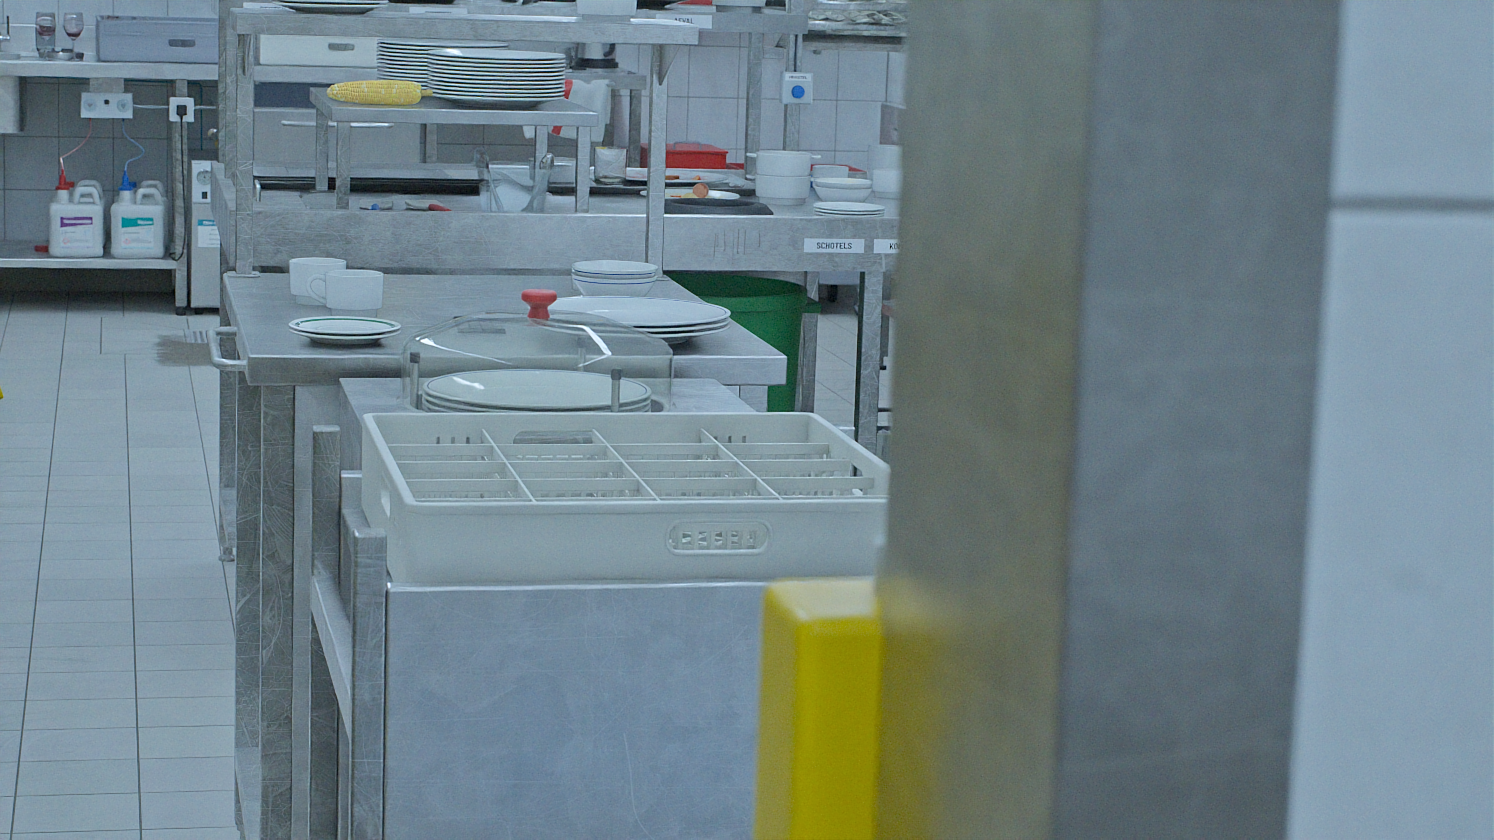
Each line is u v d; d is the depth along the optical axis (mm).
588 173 5642
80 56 10485
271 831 3766
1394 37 678
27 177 10966
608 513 2689
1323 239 676
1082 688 683
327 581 3126
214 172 6236
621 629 2673
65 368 9230
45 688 5456
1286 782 698
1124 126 661
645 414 3185
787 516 2726
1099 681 683
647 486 2860
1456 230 689
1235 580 686
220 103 6416
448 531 2660
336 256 5494
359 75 10470
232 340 6490
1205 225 670
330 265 4101
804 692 836
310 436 3685
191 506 7166
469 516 2662
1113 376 671
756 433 3215
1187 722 690
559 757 2681
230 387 6507
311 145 10487
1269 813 698
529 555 2680
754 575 2729
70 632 5883
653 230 4533
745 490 2979
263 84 10414
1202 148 666
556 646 2663
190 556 6613
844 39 6722
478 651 2648
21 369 9180
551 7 6151
